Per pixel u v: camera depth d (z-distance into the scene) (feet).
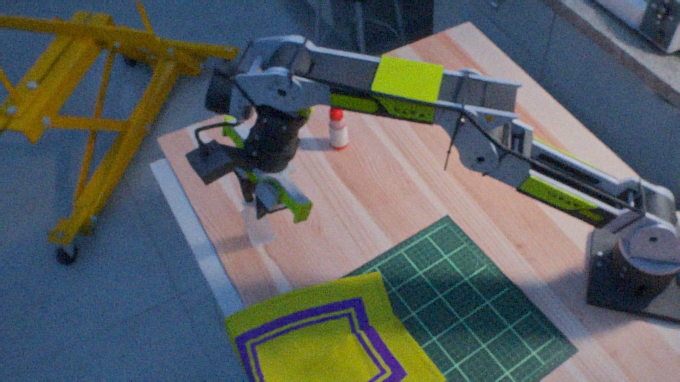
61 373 5.436
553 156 2.530
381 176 3.334
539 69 4.519
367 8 7.933
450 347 2.727
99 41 5.856
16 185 6.693
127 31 5.609
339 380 2.629
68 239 5.893
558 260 3.028
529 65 4.603
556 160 2.573
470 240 3.080
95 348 5.582
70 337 5.642
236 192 3.245
